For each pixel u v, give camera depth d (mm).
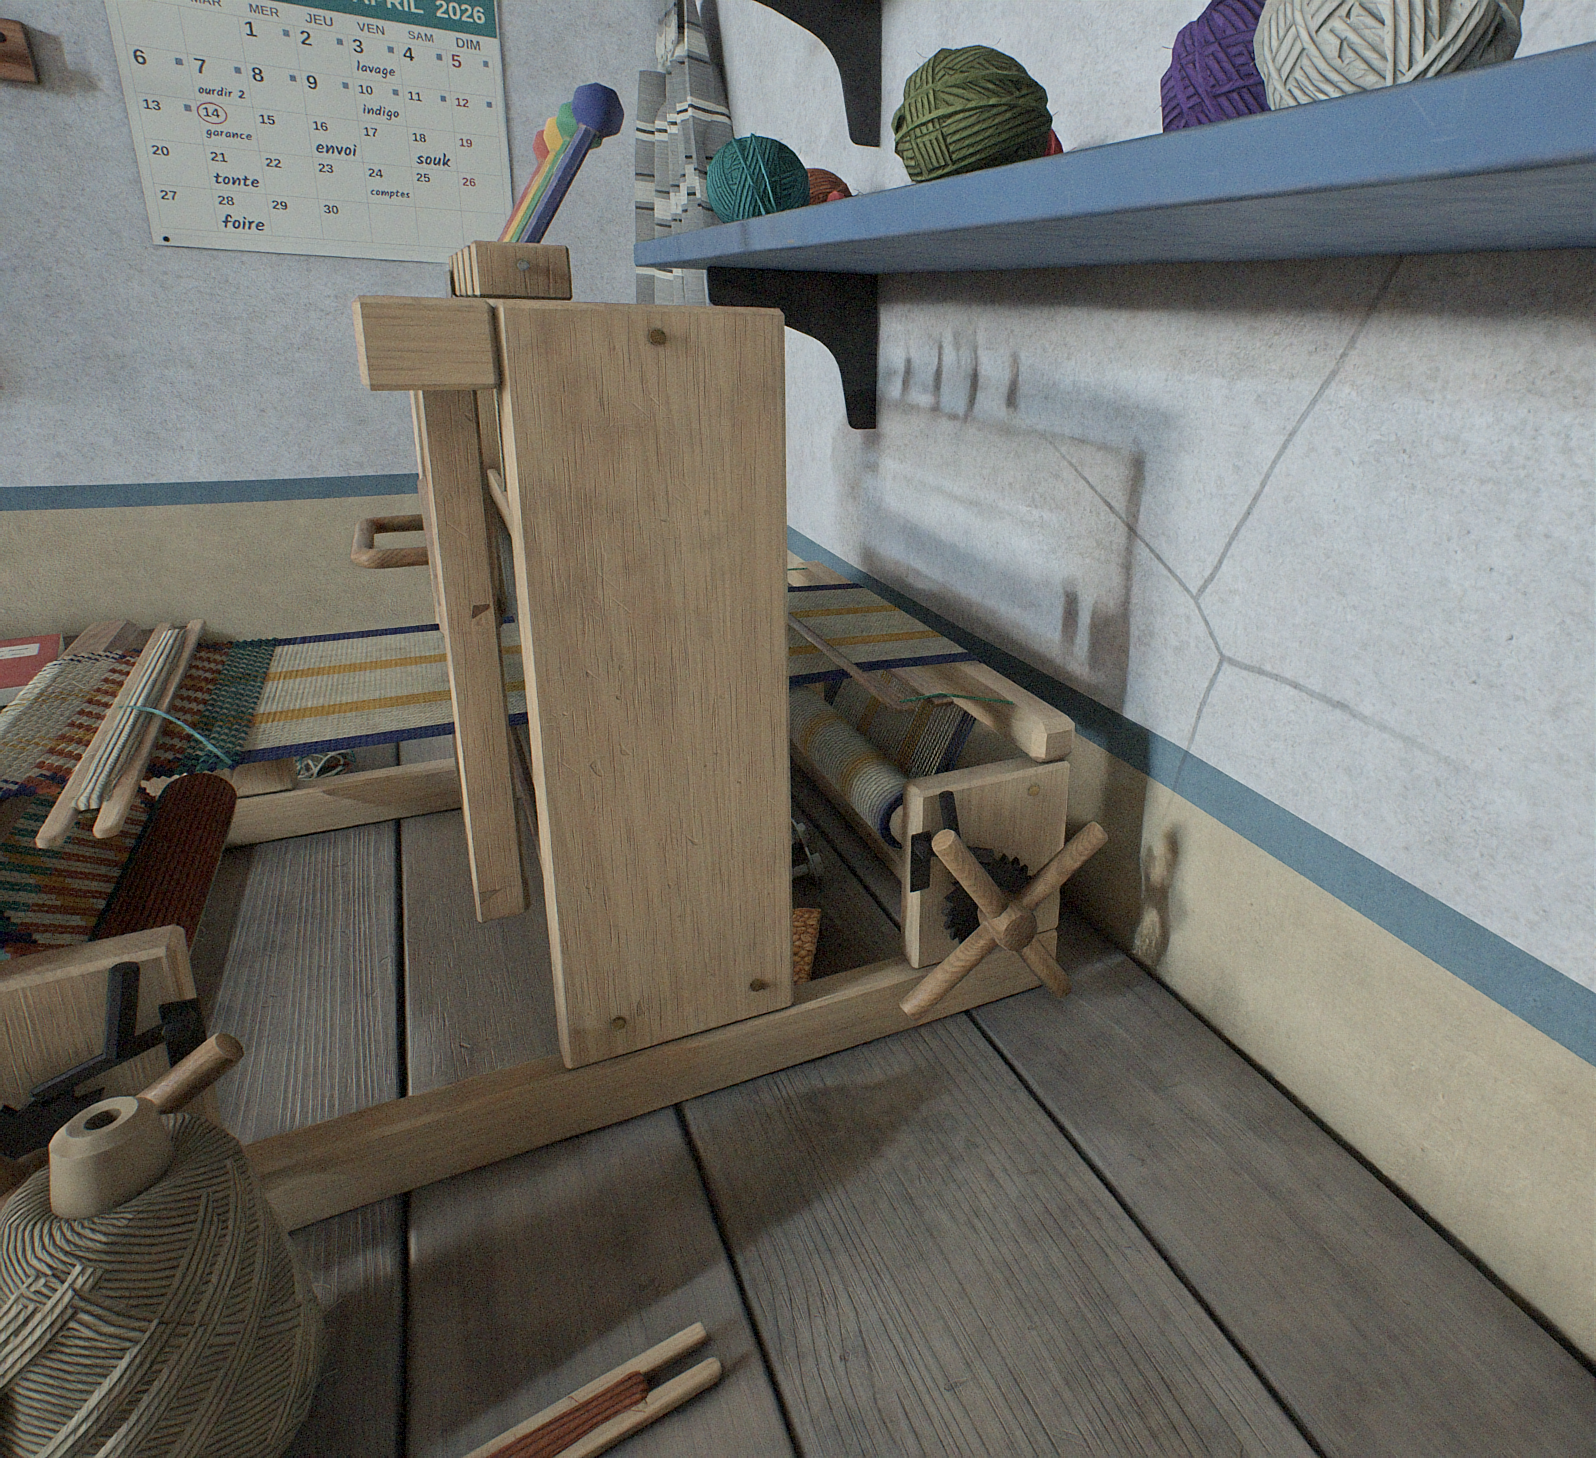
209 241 1485
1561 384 441
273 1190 504
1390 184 258
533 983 707
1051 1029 679
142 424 1508
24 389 1440
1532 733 470
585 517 489
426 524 678
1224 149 304
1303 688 593
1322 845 592
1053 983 671
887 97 986
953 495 954
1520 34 316
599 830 534
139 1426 360
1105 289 719
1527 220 326
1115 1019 691
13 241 1397
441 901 799
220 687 657
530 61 1617
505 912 557
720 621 536
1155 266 669
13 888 557
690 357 493
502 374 458
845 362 1050
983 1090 623
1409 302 504
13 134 1371
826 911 806
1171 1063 651
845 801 948
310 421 1604
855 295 1036
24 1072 442
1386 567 533
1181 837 706
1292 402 578
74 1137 360
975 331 886
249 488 1589
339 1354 458
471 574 504
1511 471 466
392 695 656
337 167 1532
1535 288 447
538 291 556
